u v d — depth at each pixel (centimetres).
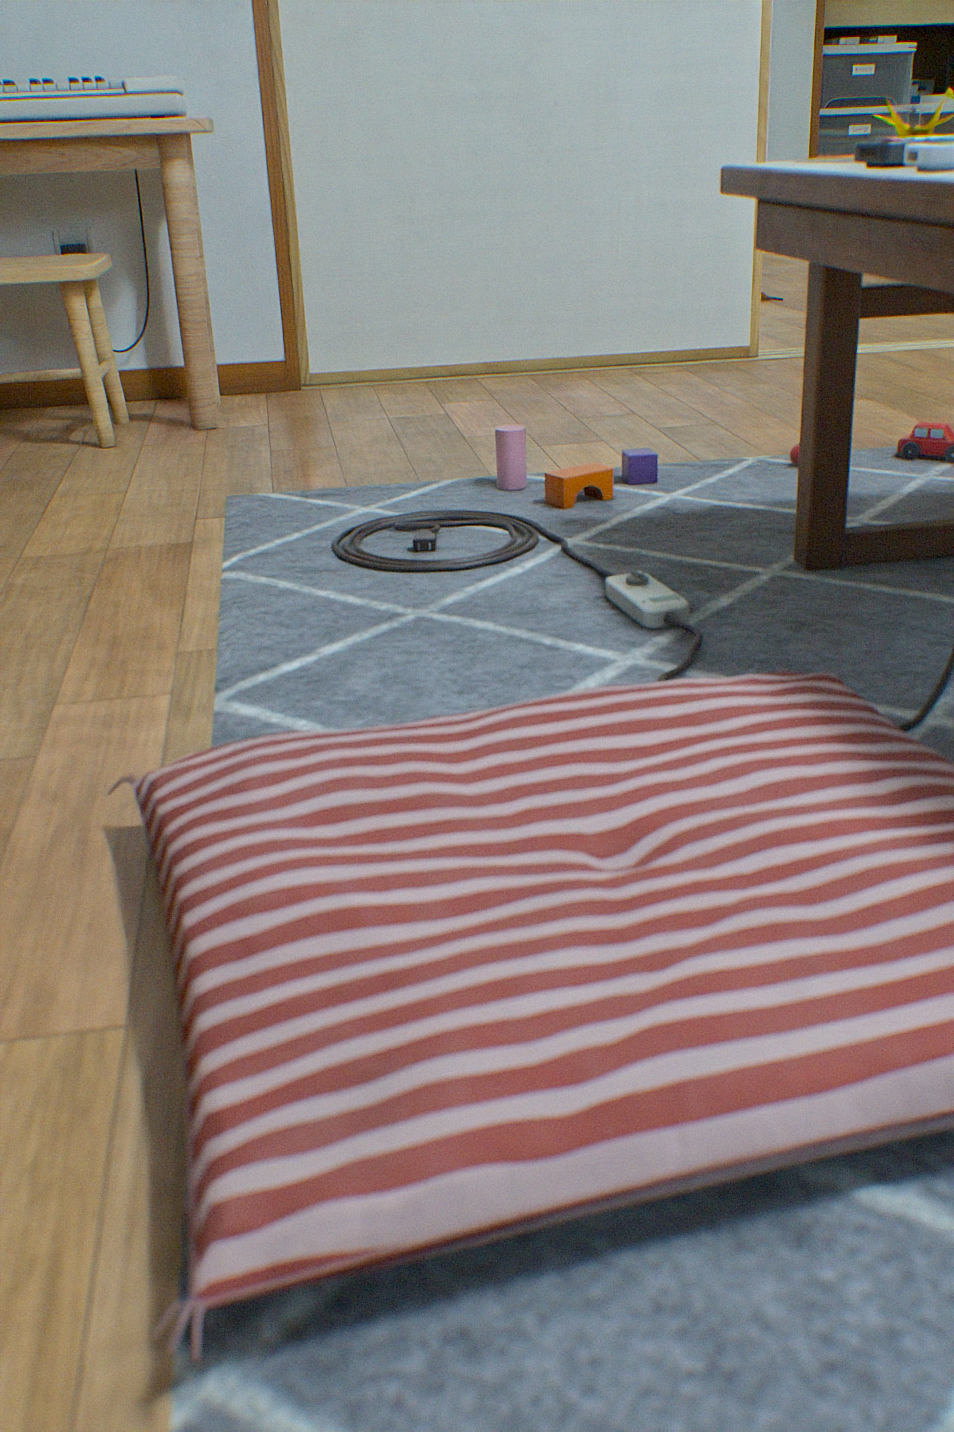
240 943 75.1
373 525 175.2
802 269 450.5
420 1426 54.0
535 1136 61.1
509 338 280.7
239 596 152.0
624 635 135.8
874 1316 58.1
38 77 247.5
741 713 99.7
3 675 133.7
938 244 108.0
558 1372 56.1
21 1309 60.9
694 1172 61.7
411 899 77.9
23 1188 67.9
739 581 150.2
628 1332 57.8
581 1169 60.5
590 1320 58.4
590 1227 63.4
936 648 129.3
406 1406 54.9
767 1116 62.8
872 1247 61.6
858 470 194.3
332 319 273.9
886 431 219.7
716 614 140.6
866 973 69.3
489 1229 59.8
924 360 279.9
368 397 265.0
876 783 89.0
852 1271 60.4
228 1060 67.3
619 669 127.5
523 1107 62.1
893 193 108.1
